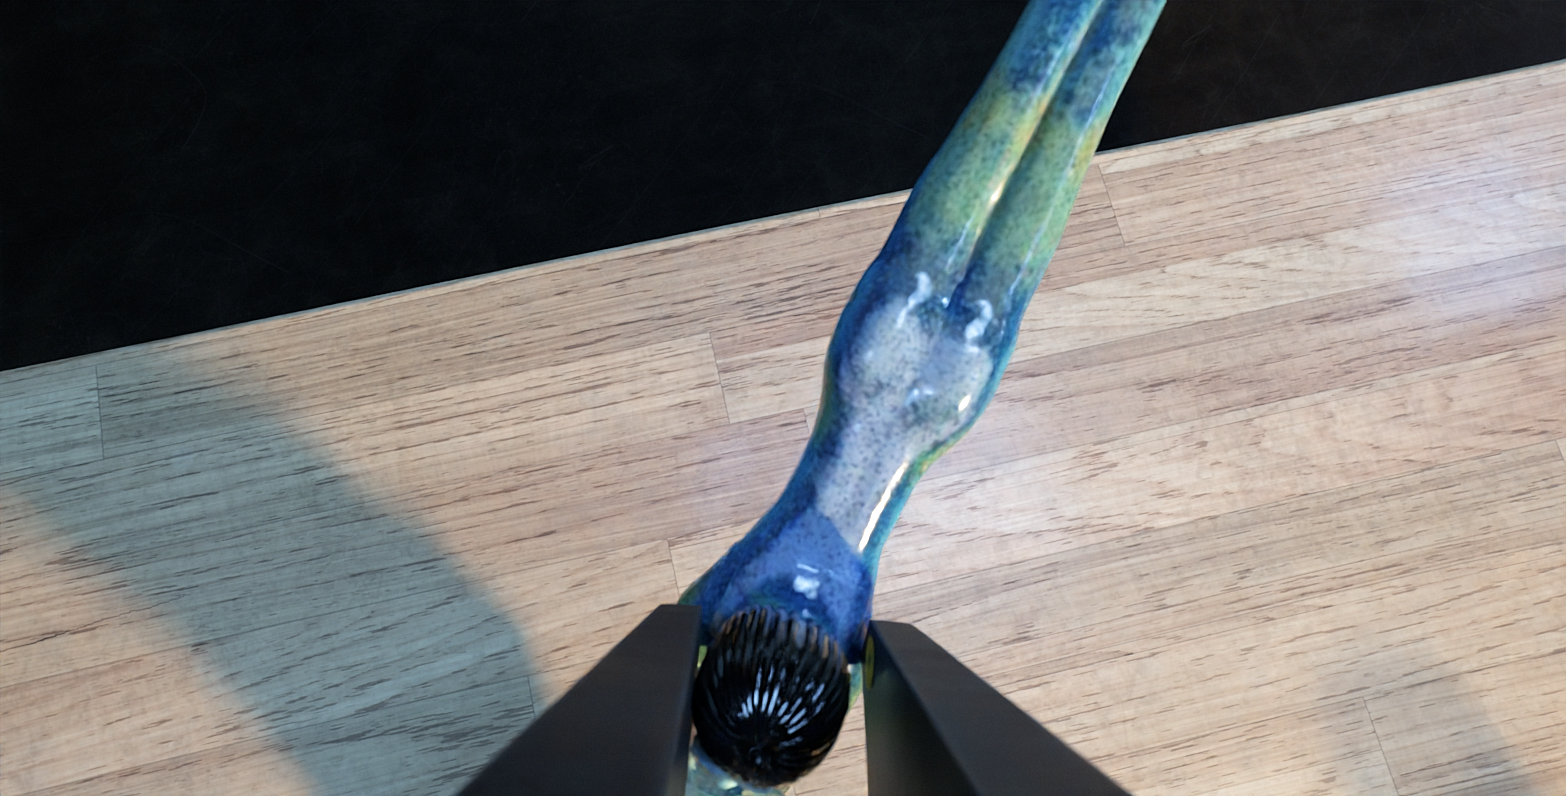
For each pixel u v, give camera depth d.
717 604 0.152
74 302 1.230
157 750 0.376
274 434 0.404
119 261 1.244
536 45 1.327
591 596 0.393
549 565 0.395
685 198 1.284
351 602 0.390
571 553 0.396
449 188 1.278
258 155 1.281
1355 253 0.435
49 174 1.267
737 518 0.401
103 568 0.390
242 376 0.409
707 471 0.405
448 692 0.383
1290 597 0.400
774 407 0.412
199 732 0.377
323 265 1.250
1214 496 0.409
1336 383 0.421
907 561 0.399
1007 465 0.409
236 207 1.264
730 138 1.305
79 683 0.380
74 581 0.388
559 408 0.409
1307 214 0.438
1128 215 0.436
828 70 1.331
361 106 1.300
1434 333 0.428
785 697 0.121
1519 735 0.391
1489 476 0.414
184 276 1.242
